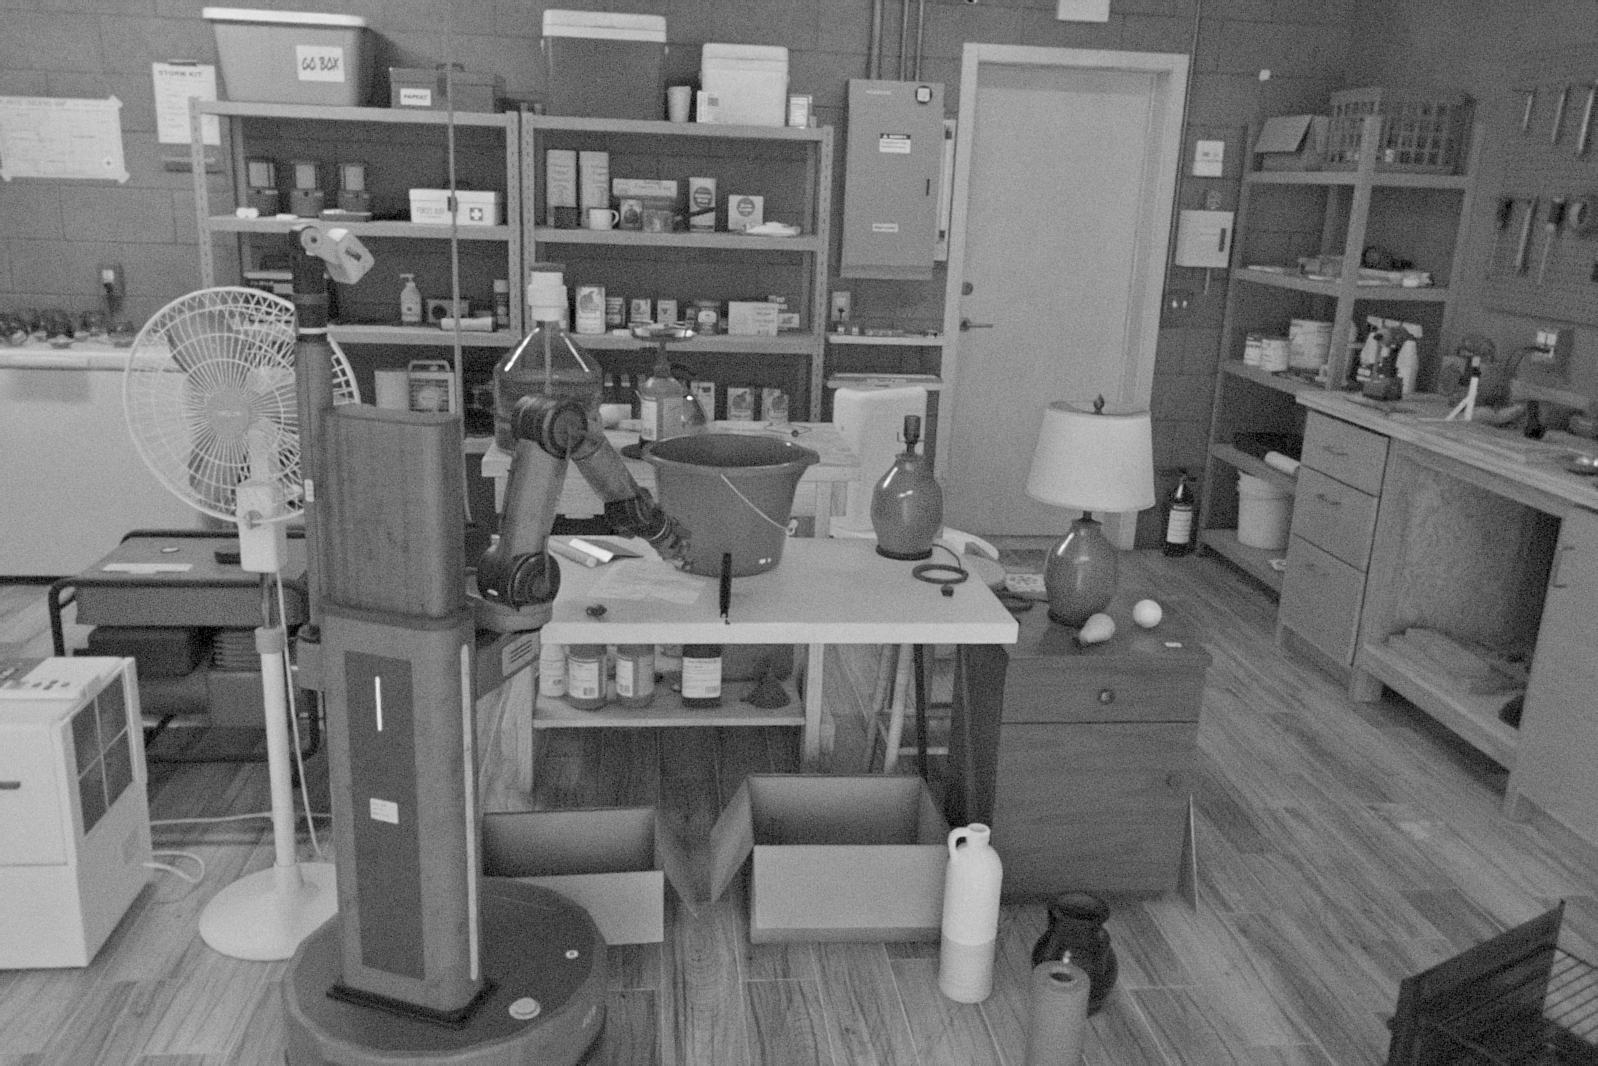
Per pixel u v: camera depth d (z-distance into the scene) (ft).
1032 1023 7.420
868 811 9.651
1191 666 8.618
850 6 16.231
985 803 9.001
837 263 17.074
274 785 8.529
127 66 15.519
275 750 8.458
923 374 17.290
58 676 8.337
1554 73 13.036
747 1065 7.513
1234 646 14.803
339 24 14.398
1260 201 17.469
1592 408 11.989
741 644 11.391
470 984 6.600
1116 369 18.475
